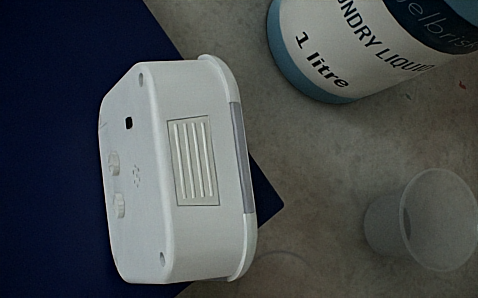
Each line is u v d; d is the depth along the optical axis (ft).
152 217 0.759
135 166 0.809
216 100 0.762
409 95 1.525
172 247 0.722
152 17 1.045
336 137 1.426
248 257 0.758
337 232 1.390
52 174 0.944
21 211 0.918
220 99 0.764
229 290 1.275
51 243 0.928
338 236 1.389
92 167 0.969
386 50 1.126
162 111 0.736
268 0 1.413
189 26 1.330
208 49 1.338
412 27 1.042
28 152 0.935
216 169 0.749
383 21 1.074
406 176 1.485
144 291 0.971
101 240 0.957
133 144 0.805
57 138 0.955
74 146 0.963
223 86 0.771
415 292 1.446
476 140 1.589
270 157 1.355
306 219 1.365
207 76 0.772
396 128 1.494
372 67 1.194
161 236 0.735
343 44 1.183
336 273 1.374
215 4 1.361
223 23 1.361
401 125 1.502
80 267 0.939
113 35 1.014
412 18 1.025
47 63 0.966
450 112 1.568
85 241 0.948
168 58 1.044
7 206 0.912
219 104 0.763
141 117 0.769
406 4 1.013
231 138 0.762
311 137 1.401
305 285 1.341
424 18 1.010
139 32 1.032
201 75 0.770
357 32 1.135
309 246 1.358
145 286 0.972
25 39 0.958
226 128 0.761
